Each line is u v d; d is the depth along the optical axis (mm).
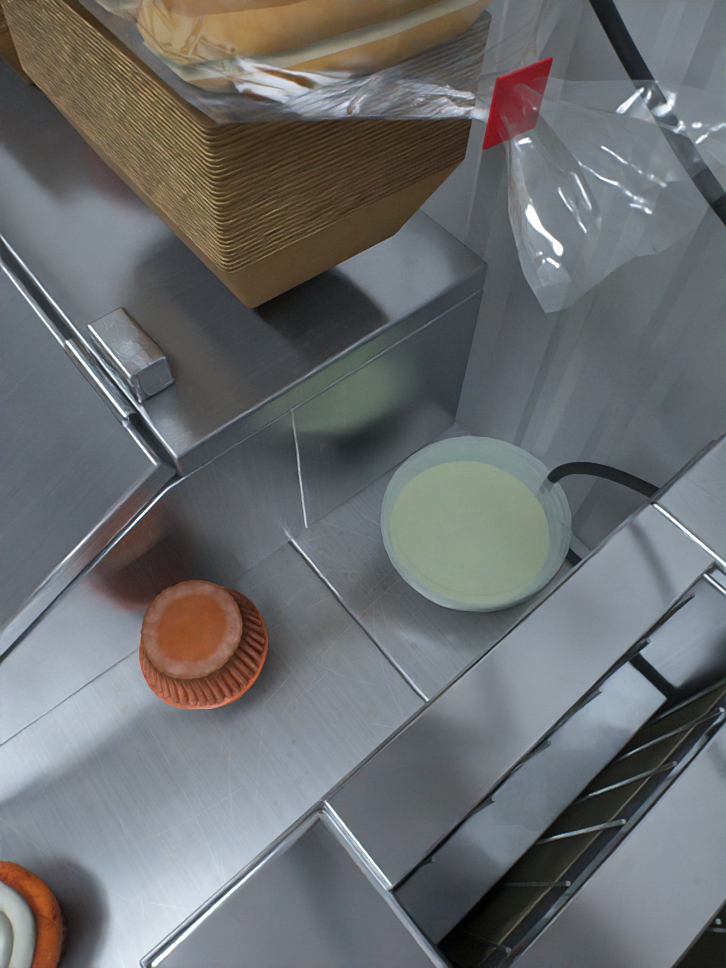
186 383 366
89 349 377
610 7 217
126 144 300
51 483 357
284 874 199
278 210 281
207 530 414
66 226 422
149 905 393
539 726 221
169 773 427
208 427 353
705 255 368
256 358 375
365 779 212
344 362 384
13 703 406
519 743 218
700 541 254
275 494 439
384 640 470
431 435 540
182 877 400
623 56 223
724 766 216
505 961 196
